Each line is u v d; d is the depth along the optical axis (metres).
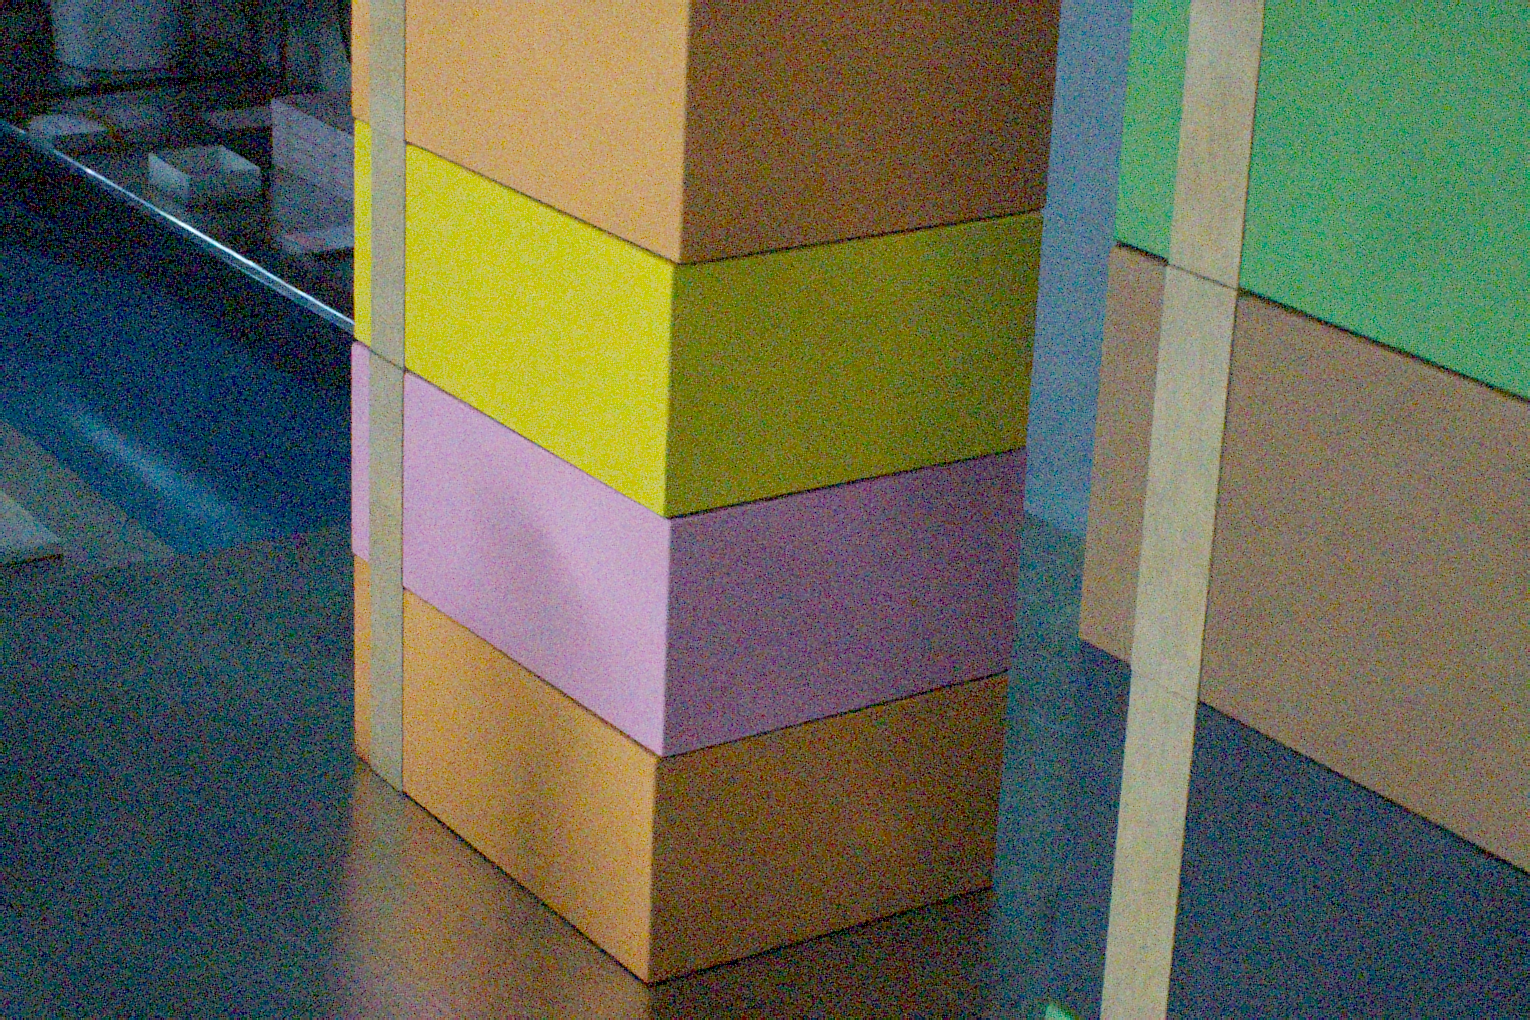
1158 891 0.526
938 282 0.675
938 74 0.658
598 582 0.681
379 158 0.730
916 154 0.662
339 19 6.121
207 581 0.894
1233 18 0.478
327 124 5.399
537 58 0.666
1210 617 0.503
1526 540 0.447
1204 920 0.518
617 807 0.689
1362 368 0.467
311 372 5.305
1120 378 0.511
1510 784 0.457
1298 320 0.477
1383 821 0.480
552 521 0.693
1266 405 0.485
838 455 0.675
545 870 0.721
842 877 0.713
